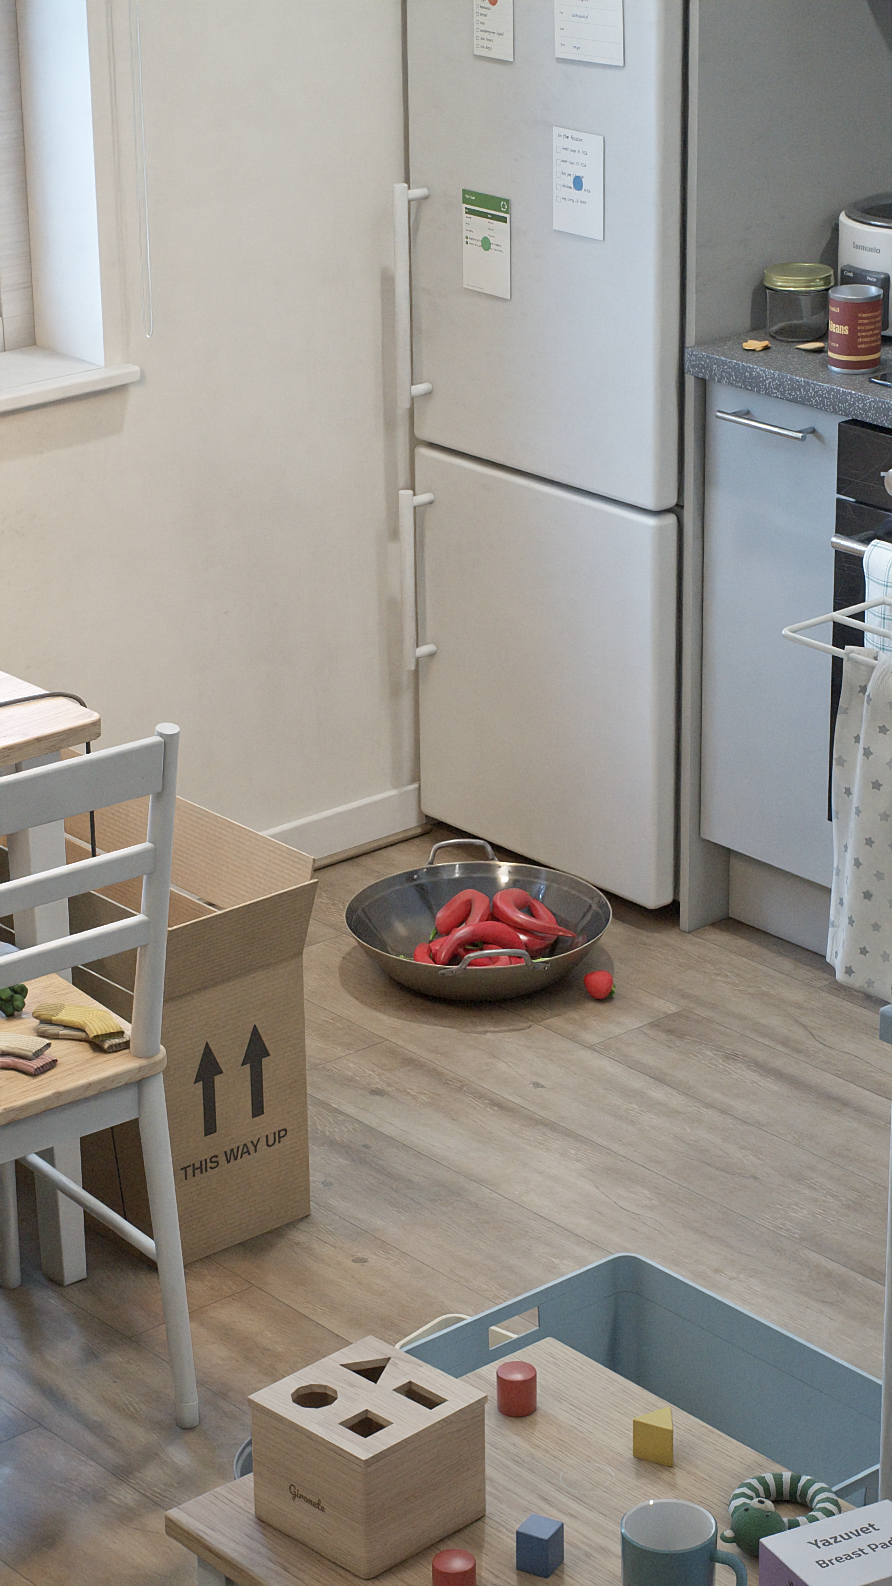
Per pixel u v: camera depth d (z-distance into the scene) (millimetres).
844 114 5240
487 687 5642
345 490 5608
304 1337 4393
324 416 5540
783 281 5133
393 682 5785
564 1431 3392
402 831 5861
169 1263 4143
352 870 5749
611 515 5319
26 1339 4398
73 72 5118
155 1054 4077
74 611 5328
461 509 5581
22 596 5259
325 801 5758
